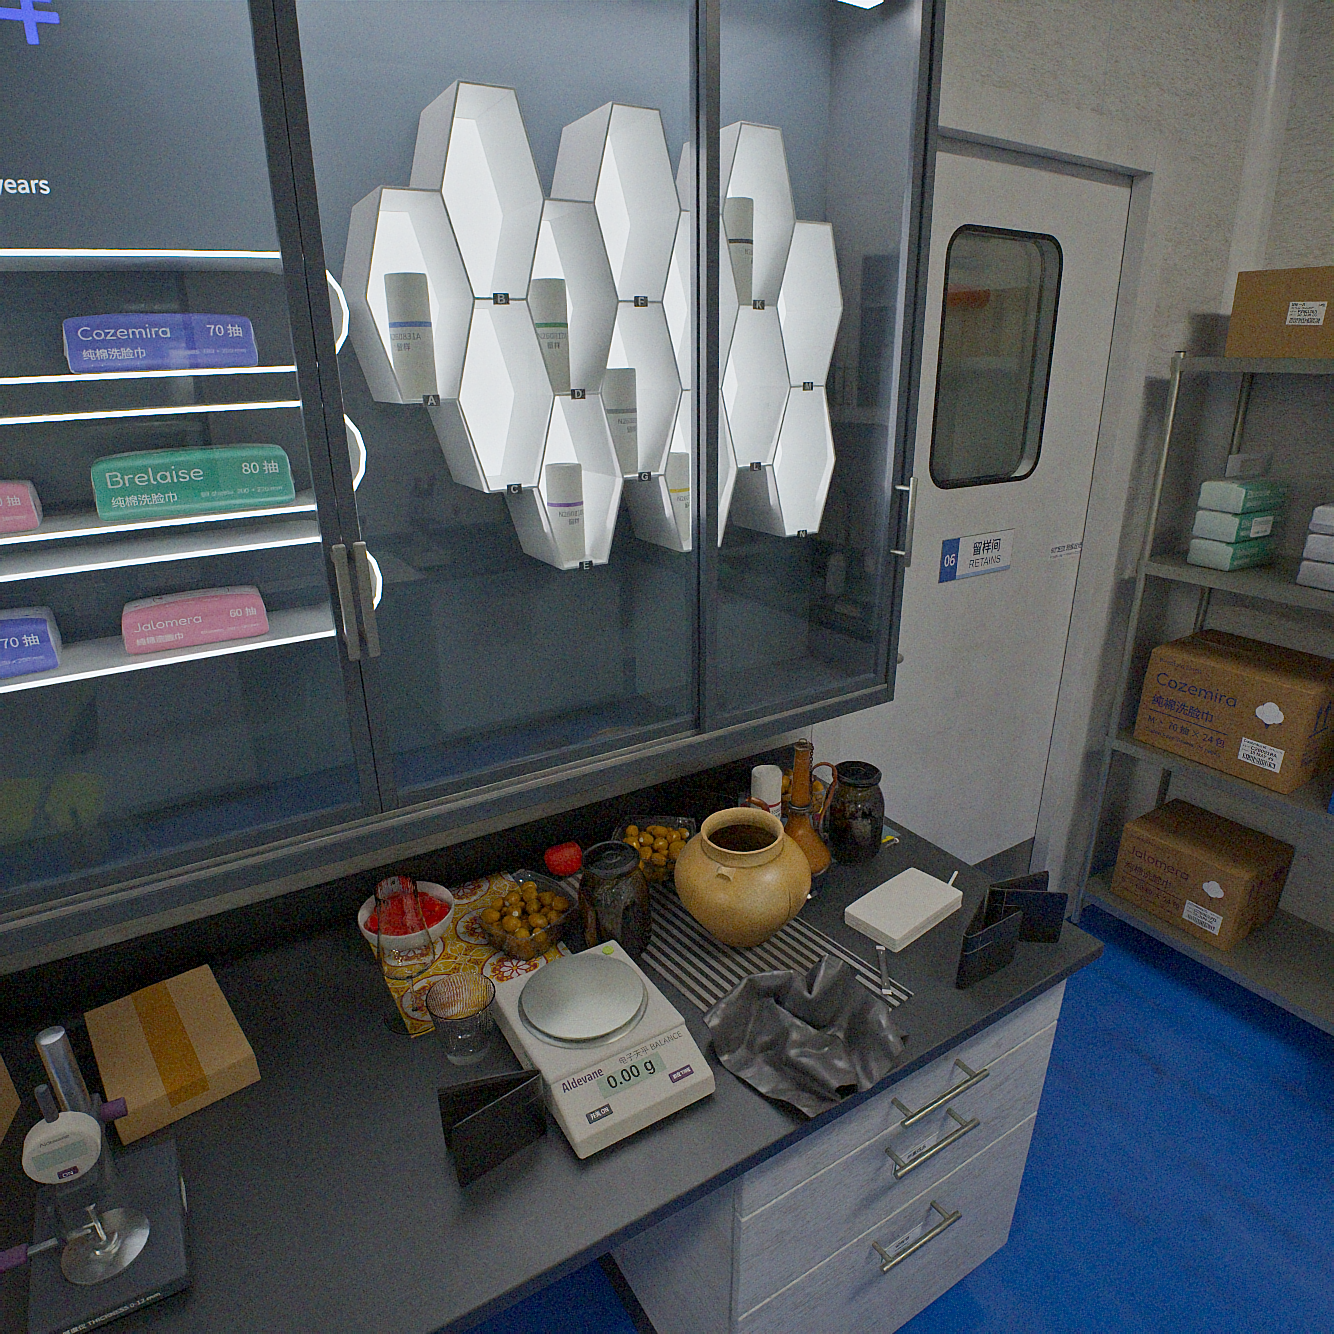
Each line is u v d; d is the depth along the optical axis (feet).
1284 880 7.578
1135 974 7.805
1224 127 6.437
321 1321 2.461
